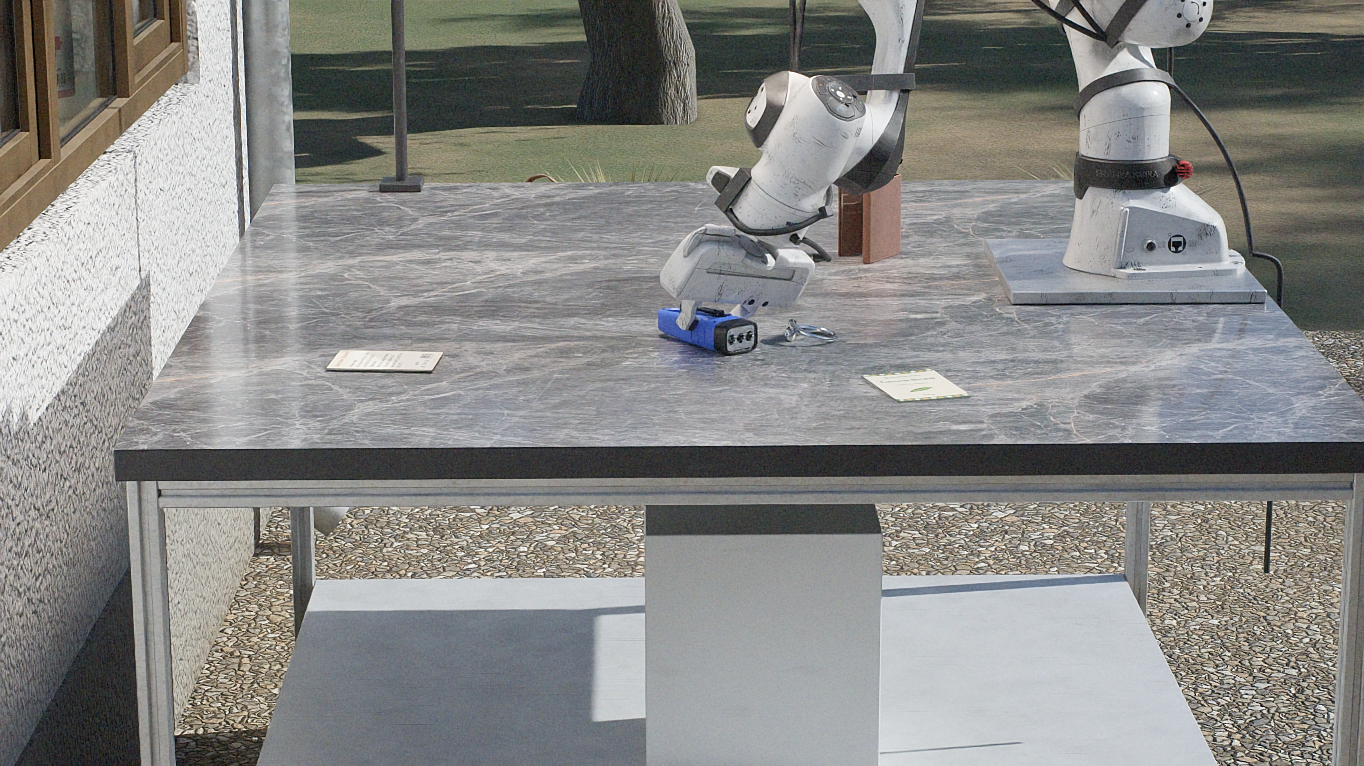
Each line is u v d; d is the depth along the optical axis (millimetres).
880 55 3499
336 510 5459
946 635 4328
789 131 3354
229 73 5212
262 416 3189
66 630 3829
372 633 4342
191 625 4756
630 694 4100
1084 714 4023
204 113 4945
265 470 3075
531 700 4079
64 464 3824
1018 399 3249
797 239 3394
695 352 3452
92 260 4008
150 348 4438
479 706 4057
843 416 3184
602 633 4340
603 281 3807
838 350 3460
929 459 3083
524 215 4210
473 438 3105
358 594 4511
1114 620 4390
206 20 4963
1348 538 3142
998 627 4361
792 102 3371
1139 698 4081
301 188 4403
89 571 3989
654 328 3565
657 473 3082
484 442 3090
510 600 4483
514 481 3093
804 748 3798
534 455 3076
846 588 3746
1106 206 3750
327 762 3865
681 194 4353
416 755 3887
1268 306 3667
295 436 3113
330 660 4233
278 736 3953
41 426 3688
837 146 3349
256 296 3731
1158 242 3754
